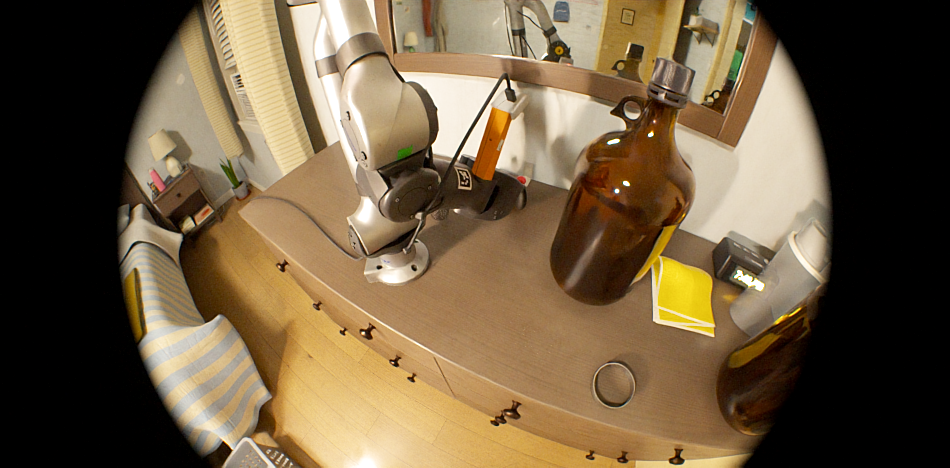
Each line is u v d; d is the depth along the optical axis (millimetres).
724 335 317
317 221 529
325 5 145
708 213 460
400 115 181
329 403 883
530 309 387
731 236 453
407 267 419
